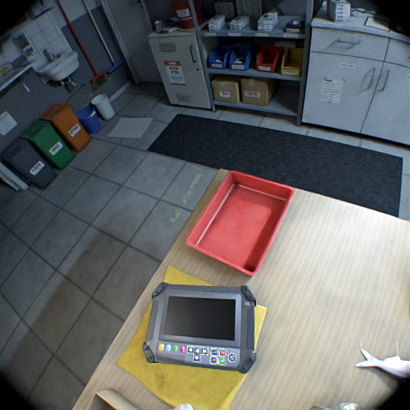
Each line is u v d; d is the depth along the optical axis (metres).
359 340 0.438
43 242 1.944
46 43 2.086
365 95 1.532
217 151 2.108
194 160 2.105
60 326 1.493
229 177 0.693
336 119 1.806
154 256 1.654
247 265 0.577
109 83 2.934
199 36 1.821
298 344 0.462
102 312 1.498
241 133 2.176
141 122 2.624
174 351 0.469
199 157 2.113
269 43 1.967
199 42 1.868
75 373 1.303
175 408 0.417
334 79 1.560
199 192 1.893
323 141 1.921
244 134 2.160
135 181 2.115
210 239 0.637
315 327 0.473
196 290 0.533
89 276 1.669
